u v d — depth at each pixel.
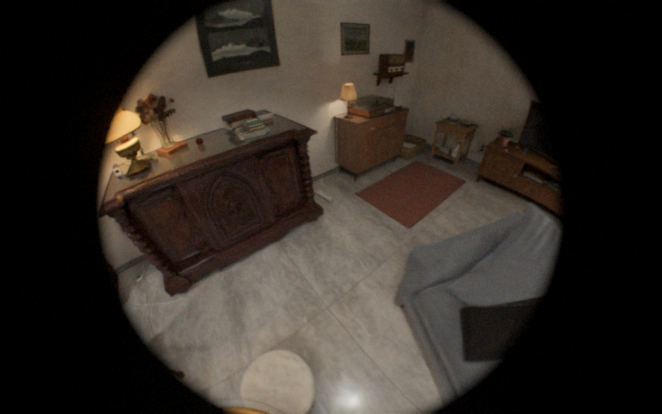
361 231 1.959
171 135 1.478
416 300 1.066
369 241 1.858
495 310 0.795
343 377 1.069
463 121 2.479
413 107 3.244
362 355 1.158
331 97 2.237
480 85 2.326
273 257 1.768
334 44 1.934
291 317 1.362
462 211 2.105
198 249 1.531
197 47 1.288
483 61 2.151
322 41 1.846
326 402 0.969
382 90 2.659
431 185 2.494
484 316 0.803
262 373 0.863
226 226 1.523
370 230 1.964
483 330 0.766
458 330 0.858
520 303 0.746
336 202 2.326
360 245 1.827
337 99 2.299
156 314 1.350
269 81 1.753
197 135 1.605
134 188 1.015
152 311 1.366
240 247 1.645
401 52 2.522
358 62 2.214
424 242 1.815
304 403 0.770
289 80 1.859
